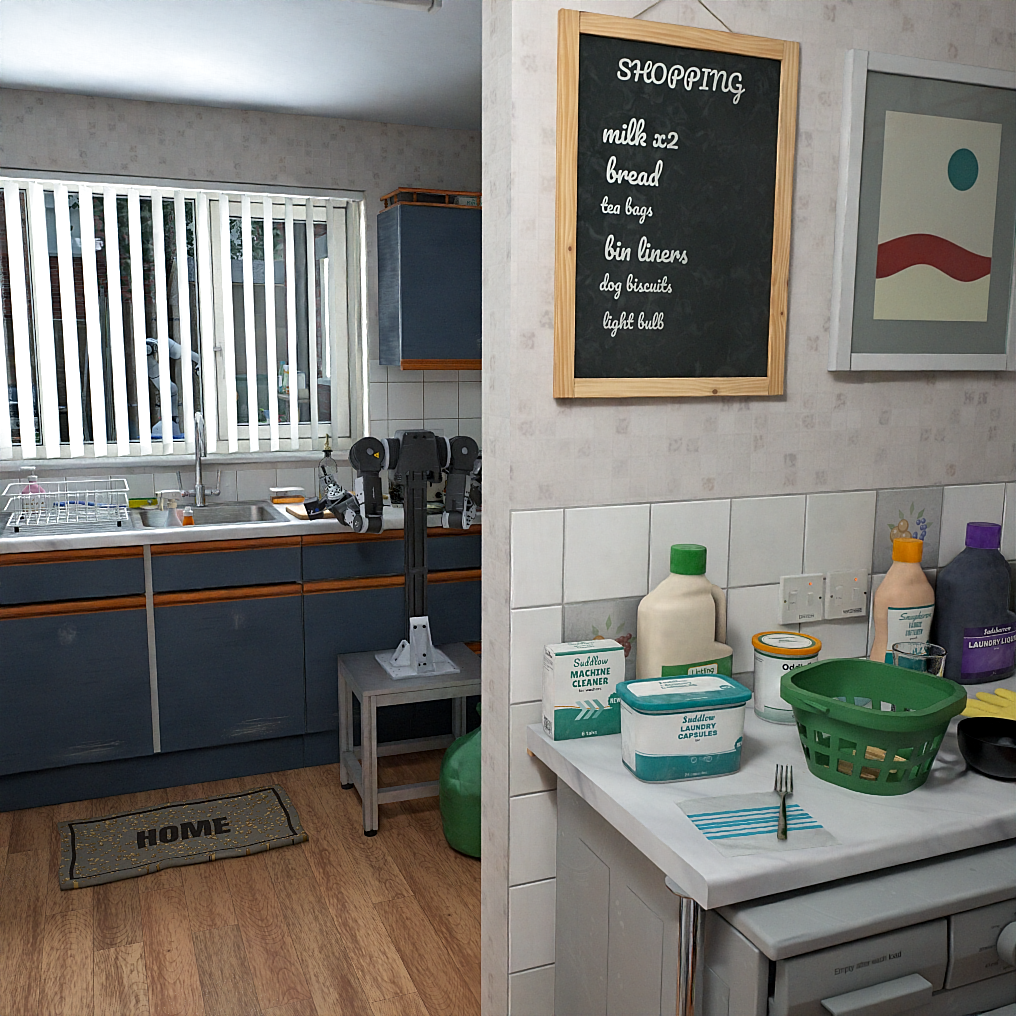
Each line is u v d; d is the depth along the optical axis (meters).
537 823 1.654
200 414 3.623
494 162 1.540
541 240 1.515
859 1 1.662
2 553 3.107
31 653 3.202
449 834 3.004
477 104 3.648
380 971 2.461
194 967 2.474
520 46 1.460
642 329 1.590
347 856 3.020
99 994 2.368
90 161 3.579
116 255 3.705
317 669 3.562
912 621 1.769
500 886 1.688
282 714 3.539
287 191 3.851
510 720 1.609
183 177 3.700
